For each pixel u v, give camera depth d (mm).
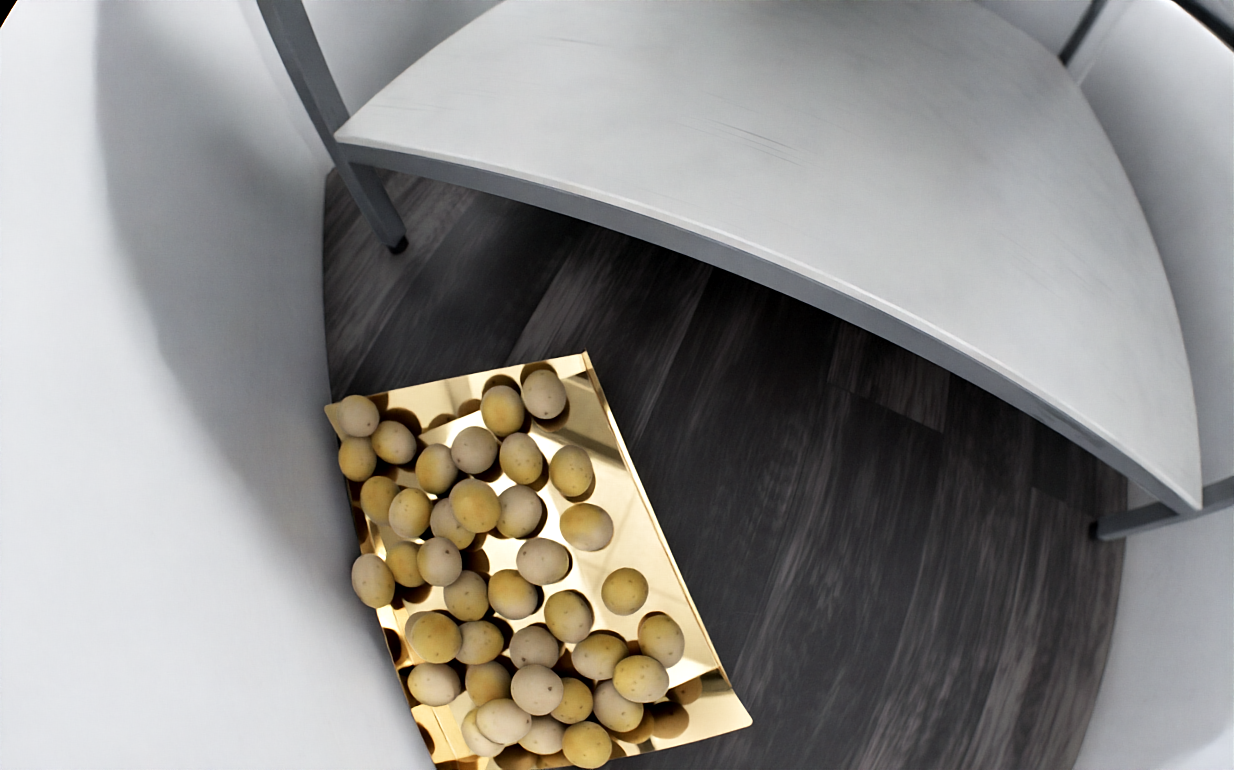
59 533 79
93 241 126
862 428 530
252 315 349
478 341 535
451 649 346
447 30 701
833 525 488
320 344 504
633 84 394
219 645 178
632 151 356
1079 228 402
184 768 94
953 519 497
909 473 514
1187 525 364
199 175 259
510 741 329
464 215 601
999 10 761
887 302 321
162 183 202
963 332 319
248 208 359
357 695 304
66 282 102
